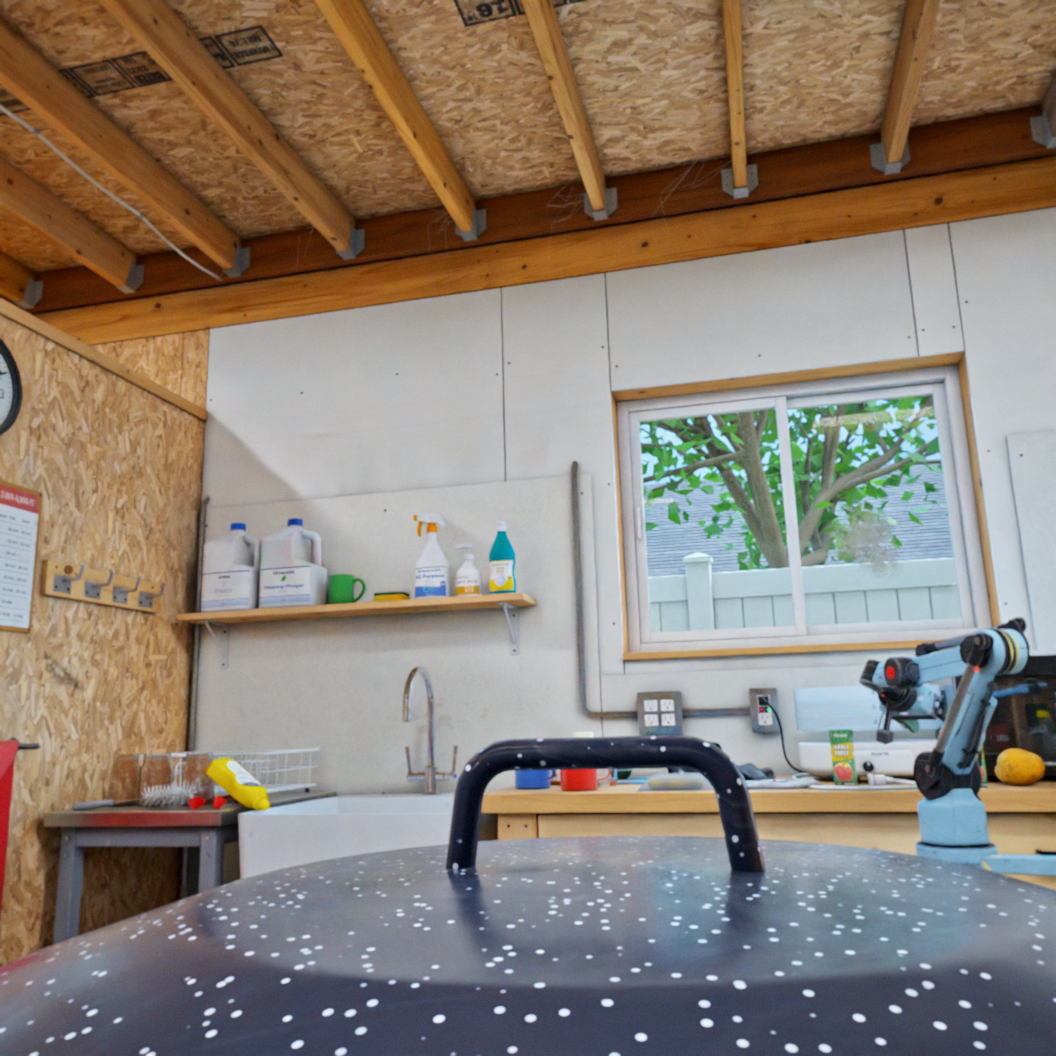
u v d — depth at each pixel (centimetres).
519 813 207.2
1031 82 258.1
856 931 20.7
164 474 296.4
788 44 240.6
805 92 259.1
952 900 23.9
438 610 282.3
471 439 294.8
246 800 229.6
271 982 18.8
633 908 22.9
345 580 281.8
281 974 19.1
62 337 255.3
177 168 285.9
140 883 270.6
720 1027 15.9
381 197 304.1
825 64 248.3
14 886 226.6
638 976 17.7
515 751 29.7
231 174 289.6
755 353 277.6
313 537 289.7
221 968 20.0
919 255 271.3
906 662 166.0
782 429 283.0
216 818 221.6
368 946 20.5
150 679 281.8
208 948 21.4
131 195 299.6
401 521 293.8
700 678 261.5
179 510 302.6
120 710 267.8
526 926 21.5
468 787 29.9
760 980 17.4
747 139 279.1
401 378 305.3
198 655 300.9
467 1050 15.6
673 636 278.6
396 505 295.3
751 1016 16.2
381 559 292.9
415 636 284.9
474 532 287.0
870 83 256.3
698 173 288.9
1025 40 242.0
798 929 20.8
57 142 272.3
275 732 290.0
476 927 21.6
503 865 29.4
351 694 286.3
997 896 24.6
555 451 287.0
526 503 284.7
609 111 264.6
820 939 20.0
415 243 309.1
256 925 23.2
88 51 236.7
